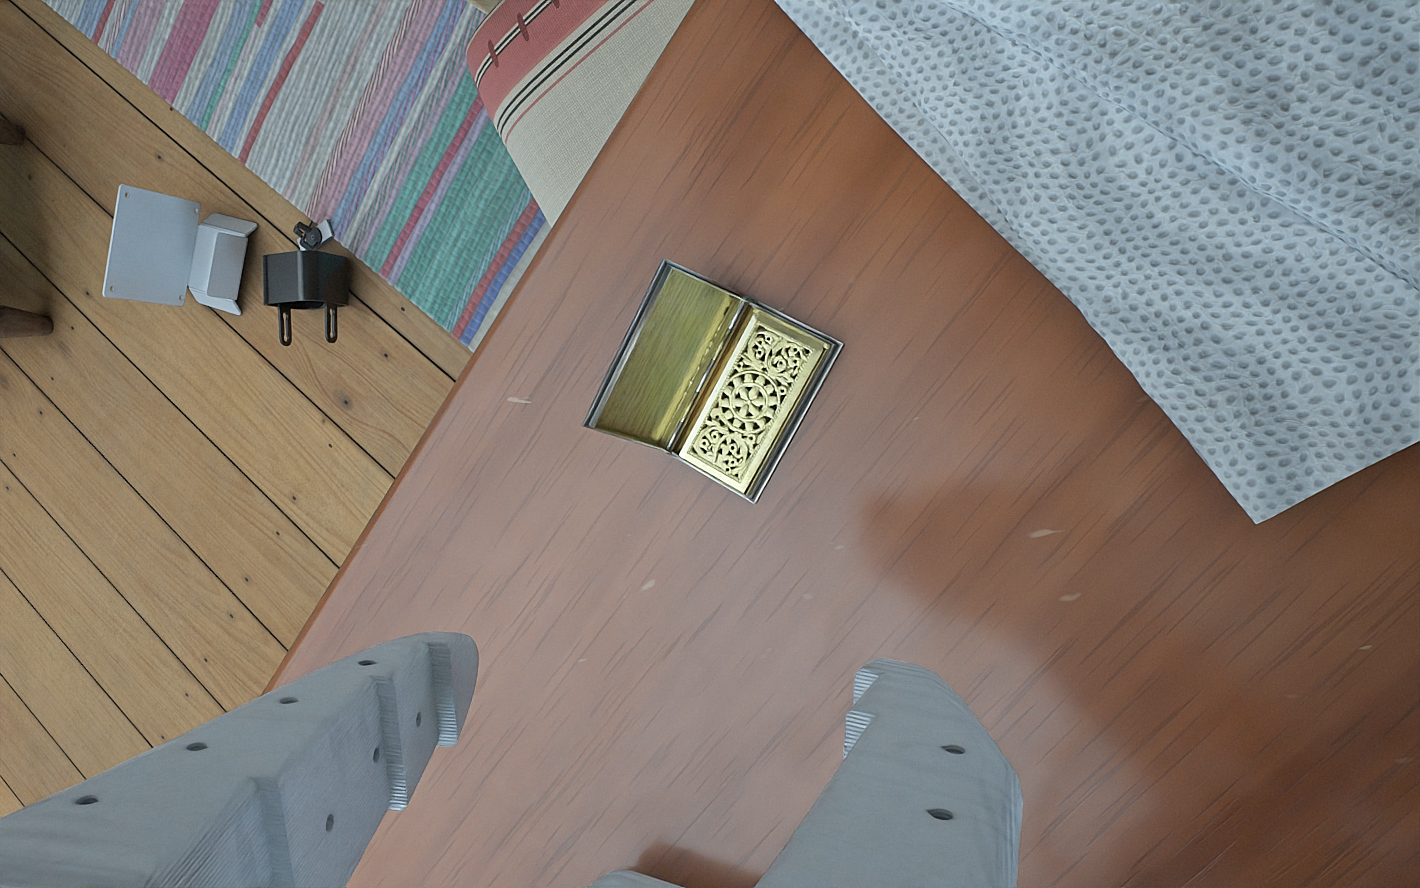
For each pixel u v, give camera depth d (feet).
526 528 0.808
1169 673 0.616
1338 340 0.540
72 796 0.256
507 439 0.808
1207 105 0.523
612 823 0.797
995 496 0.652
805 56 0.679
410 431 3.746
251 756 0.274
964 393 0.654
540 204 1.718
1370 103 0.489
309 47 3.766
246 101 3.924
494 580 0.825
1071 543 0.634
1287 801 0.595
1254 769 0.601
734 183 0.709
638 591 0.769
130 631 4.509
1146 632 0.620
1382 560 0.564
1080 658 0.638
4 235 4.663
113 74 4.258
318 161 3.796
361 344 3.809
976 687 0.667
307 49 3.771
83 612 4.638
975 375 0.650
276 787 0.262
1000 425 0.647
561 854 0.820
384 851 0.901
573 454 0.783
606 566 0.779
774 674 0.728
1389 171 0.488
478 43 1.729
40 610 4.772
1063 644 0.642
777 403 0.695
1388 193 0.488
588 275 0.764
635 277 0.748
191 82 4.041
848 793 0.245
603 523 0.777
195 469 4.245
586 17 1.603
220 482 4.189
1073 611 0.637
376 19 3.625
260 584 4.141
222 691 4.290
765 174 0.698
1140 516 0.616
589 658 0.793
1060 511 0.635
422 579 0.857
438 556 0.847
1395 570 0.561
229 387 4.121
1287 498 0.562
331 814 0.294
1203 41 0.521
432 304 3.628
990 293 0.642
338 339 3.855
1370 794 0.576
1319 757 0.585
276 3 3.815
